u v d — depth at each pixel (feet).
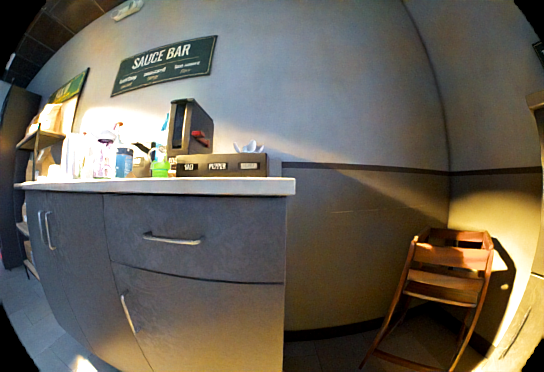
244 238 1.229
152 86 2.906
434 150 3.143
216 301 1.231
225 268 1.228
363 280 3.132
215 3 2.894
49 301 1.115
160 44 2.877
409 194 3.133
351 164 3.076
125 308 1.082
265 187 1.159
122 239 1.192
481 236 1.880
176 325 1.222
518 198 1.323
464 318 1.873
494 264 1.690
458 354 1.018
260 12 2.947
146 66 2.834
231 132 2.993
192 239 1.102
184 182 1.139
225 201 1.220
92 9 2.015
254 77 2.985
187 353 1.230
